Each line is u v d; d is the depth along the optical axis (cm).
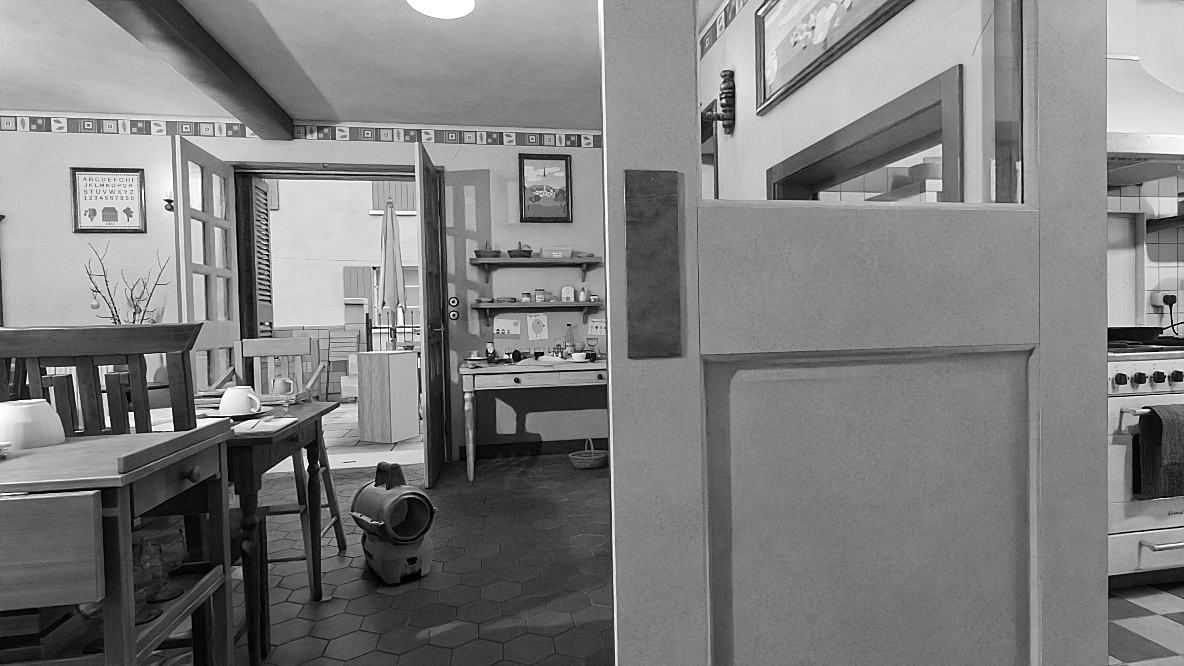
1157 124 221.2
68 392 135.2
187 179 345.2
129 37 292.7
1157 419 203.6
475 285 439.7
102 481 90.2
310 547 228.9
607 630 195.2
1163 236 280.2
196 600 114.9
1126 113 223.0
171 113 397.3
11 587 86.6
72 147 392.1
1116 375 202.1
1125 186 275.9
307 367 771.1
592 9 276.2
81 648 98.3
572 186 451.1
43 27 281.2
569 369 388.4
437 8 205.2
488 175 439.9
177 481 108.7
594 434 457.8
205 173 369.0
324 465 262.7
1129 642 181.3
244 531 160.3
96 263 395.8
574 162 451.1
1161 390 207.0
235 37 295.1
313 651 186.6
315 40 300.1
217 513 126.3
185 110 392.5
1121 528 204.6
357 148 423.5
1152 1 276.6
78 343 132.4
